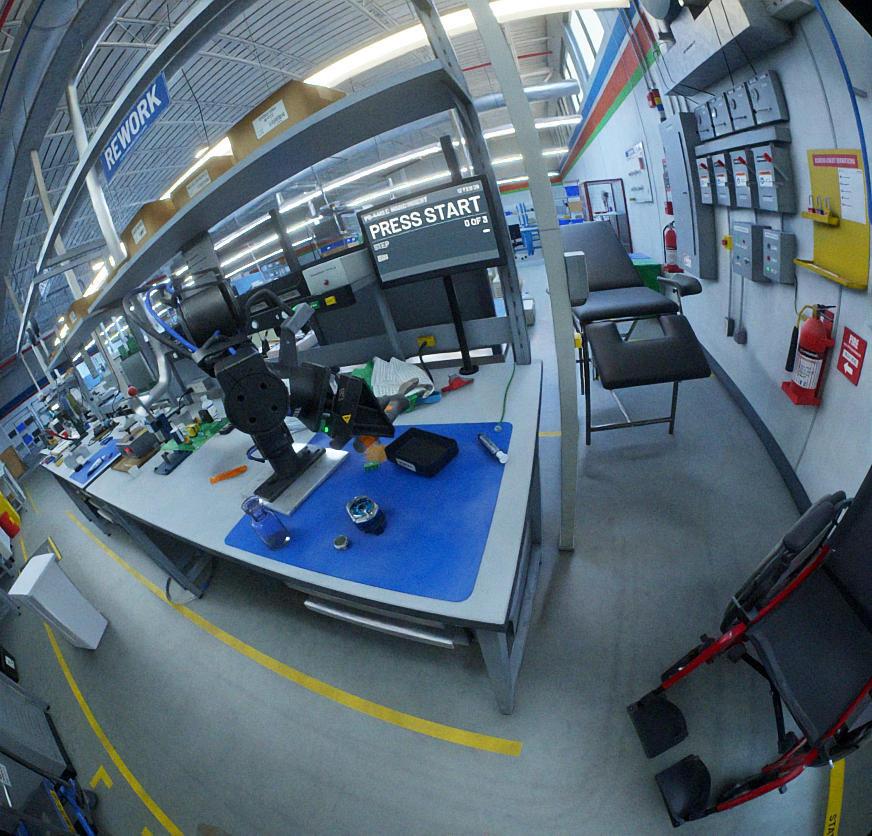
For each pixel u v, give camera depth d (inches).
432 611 16.27
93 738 35.54
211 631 57.91
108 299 46.44
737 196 38.57
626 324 121.90
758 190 30.83
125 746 35.25
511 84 20.81
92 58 58.81
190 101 150.61
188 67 111.94
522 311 32.87
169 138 187.78
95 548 96.37
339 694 43.05
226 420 34.04
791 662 13.69
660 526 49.25
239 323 14.00
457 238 28.46
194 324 11.81
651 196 99.23
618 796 20.30
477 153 25.01
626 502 56.40
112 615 66.06
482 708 36.45
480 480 23.31
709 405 67.90
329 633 53.06
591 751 26.60
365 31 136.40
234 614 60.80
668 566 42.84
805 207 22.59
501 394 32.34
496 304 60.14
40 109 31.34
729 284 57.38
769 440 48.42
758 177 29.11
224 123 181.87
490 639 20.49
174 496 34.72
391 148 479.63
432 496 23.43
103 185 195.28
